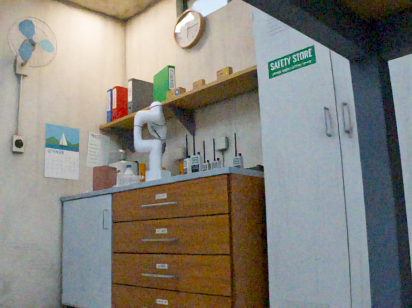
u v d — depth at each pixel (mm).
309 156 1857
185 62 3251
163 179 2363
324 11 466
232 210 1981
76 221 3099
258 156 2617
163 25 3516
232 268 1965
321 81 1841
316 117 1846
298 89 1934
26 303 3039
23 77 3285
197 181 2161
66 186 3376
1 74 3179
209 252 2044
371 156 526
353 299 1624
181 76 3273
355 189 1670
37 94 3338
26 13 3377
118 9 3780
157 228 2371
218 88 2673
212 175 2076
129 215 2592
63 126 3433
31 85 3317
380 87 525
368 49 528
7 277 2986
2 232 3014
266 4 424
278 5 425
